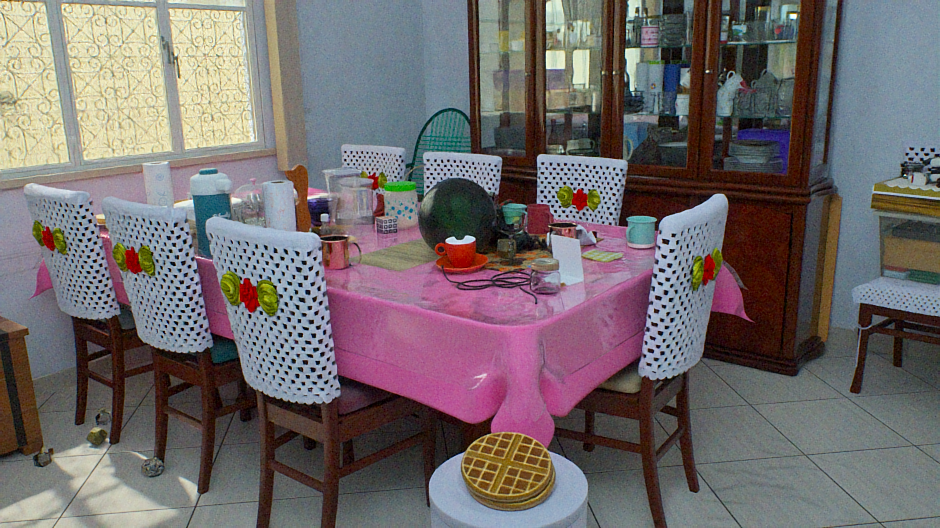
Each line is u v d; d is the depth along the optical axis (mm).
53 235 2745
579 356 1950
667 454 2751
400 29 4802
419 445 2857
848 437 2844
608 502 2460
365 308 2015
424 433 2375
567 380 1919
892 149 3444
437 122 5051
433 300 2011
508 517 1398
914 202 2991
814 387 3280
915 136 3378
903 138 3408
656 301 2080
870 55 3419
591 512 2407
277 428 3017
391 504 2476
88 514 2459
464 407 1850
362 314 2034
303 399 2057
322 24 4315
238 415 3139
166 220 2287
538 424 1733
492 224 2371
